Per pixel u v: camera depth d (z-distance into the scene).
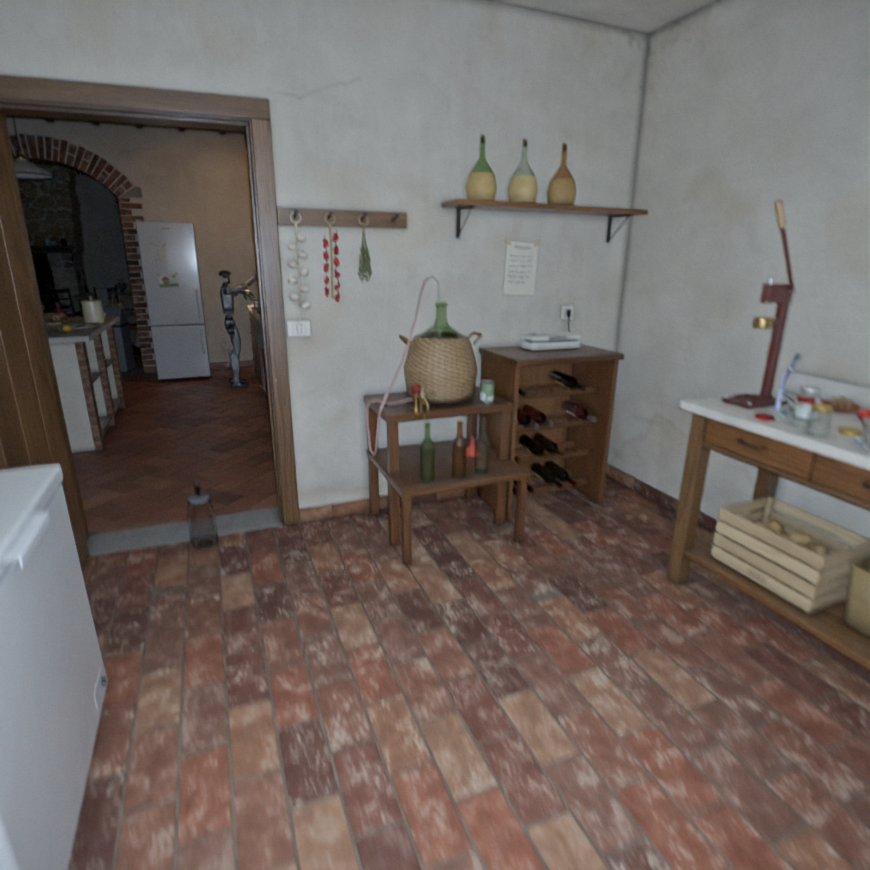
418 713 1.807
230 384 6.504
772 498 2.435
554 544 2.903
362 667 2.011
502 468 2.859
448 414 2.757
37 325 2.329
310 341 2.842
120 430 4.738
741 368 2.754
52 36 2.102
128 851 1.360
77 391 4.068
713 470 2.987
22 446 2.160
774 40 2.393
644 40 3.048
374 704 1.843
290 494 3.031
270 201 2.563
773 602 2.100
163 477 3.737
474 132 2.843
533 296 3.261
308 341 2.838
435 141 2.782
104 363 4.691
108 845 1.373
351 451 3.111
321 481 3.095
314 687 1.916
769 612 2.341
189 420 5.049
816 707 1.831
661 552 2.827
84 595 1.719
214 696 1.865
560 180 2.925
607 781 1.569
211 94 2.348
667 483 3.317
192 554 2.765
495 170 2.946
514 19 2.749
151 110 2.297
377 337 2.972
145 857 1.347
